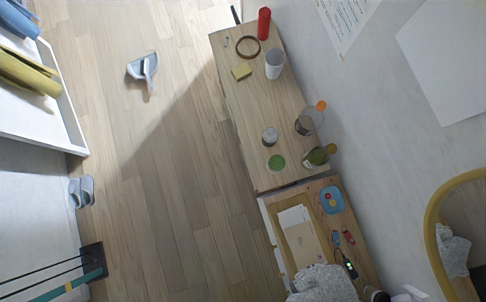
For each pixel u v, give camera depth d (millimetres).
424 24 425
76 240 1731
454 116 422
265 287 1691
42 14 2139
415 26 443
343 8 640
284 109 1099
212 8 2127
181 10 2127
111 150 1895
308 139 1071
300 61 1048
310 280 857
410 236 662
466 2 352
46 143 1475
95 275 1637
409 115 530
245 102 1108
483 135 389
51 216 1599
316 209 955
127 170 1863
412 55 468
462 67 384
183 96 1973
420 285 687
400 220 685
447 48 398
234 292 1687
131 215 1798
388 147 637
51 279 1454
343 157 926
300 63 1055
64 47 2074
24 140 1353
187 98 1969
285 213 944
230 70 1139
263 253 1734
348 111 783
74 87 2002
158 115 1945
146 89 1989
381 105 612
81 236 1774
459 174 453
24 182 1483
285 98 1109
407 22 457
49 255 1493
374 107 643
